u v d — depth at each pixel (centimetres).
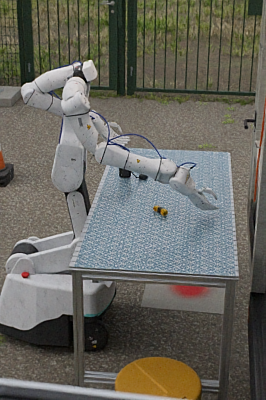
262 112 355.4
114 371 359.3
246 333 390.5
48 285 362.4
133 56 805.4
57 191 569.7
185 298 422.7
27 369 360.3
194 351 375.1
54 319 365.5
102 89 825.5
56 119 744.3
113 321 400.4
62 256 369.2
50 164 624.5
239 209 540.0
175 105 794.3
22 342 381.6
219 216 343.0
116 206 353.0
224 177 388.9
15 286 369.1
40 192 567.6
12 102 788.1
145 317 403.9
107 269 296.6
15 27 1150.2
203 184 379.7
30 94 358.7
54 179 352.3
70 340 369.4
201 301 419.7
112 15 790.3
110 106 789.2
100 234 324.6
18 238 493.6
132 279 298.0
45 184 582.8
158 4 1393.5
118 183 380.2
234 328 394.8
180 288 433.0
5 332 377.1
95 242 317.3
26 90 359.7
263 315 317.6
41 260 371.1
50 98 366.3
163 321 400.7
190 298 422.7
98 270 296.9
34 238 390.4
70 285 362.0
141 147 666.4
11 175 589.9
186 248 312.6
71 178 351.3
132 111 772.2
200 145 663.4
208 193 332.9
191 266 297.9
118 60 814.0
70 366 362.8
